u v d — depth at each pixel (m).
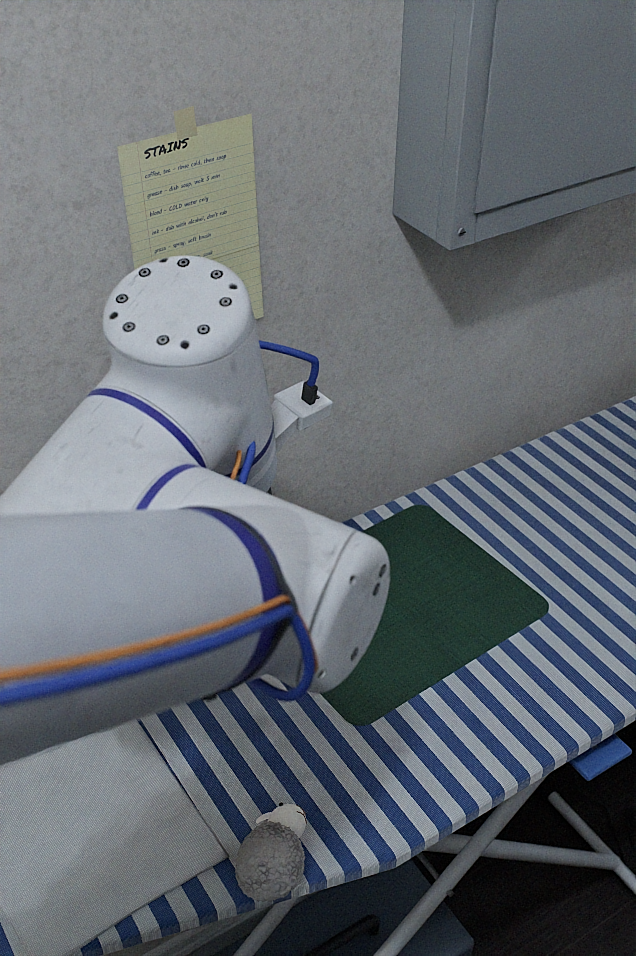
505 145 0.970
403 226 1.090
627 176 1.096
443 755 0.971
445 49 0.917
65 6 0.784
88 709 0.411
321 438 1.195
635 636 1.087
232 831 0.908
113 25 0.811
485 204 0.997
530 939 1.763
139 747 0.971
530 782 0.964
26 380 0.940
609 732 1.004
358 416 1.210
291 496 1.221
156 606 0.443
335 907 1.622
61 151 0.843
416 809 0.927
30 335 0.917
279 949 1.570
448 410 1.296
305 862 0.886
